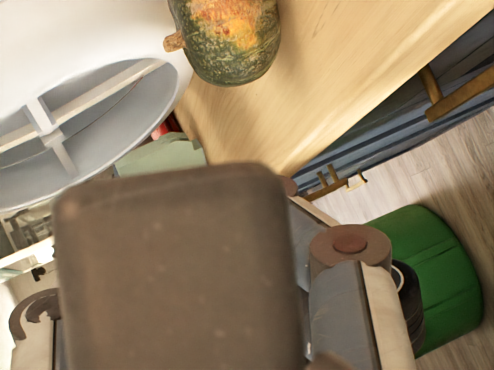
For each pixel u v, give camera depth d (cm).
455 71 60.5
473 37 46.0
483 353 252.9
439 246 228.9
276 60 38.6
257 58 34.0
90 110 58.7
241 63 33.9
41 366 14.6
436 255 228.4
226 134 60.6
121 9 40.6
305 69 34.9
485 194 202.5
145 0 42.3
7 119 51.8
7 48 38.3
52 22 38.7
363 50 27.7
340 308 13.2
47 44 38.6
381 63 26.7
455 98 43.2
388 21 24.7
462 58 53.9
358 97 31.1
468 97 41.8
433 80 45.9
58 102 54.0
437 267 228.5
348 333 12.6
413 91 60.9
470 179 206.9
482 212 208.8
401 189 258.1
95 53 40.1
